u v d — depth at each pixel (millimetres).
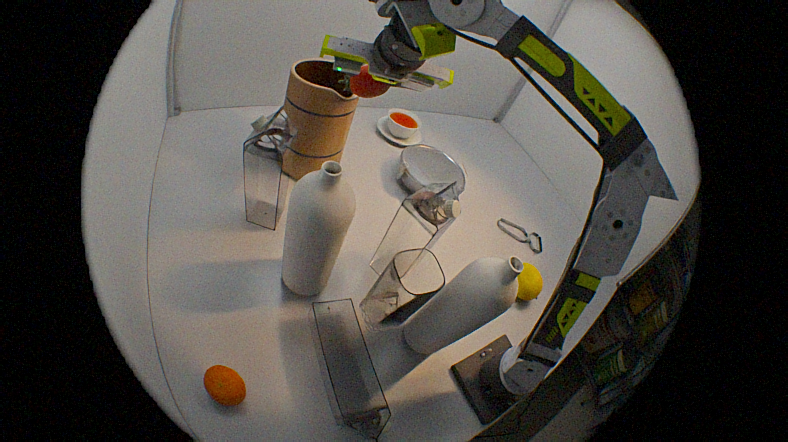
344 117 528
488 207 783
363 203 630
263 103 735
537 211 872
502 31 202
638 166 171
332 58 723
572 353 1394
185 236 419
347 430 314
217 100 650
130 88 252
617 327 1049
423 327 397
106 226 191
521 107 1143
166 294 337
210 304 367
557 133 1012
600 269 228
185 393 245
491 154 1006
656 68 525
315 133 523
